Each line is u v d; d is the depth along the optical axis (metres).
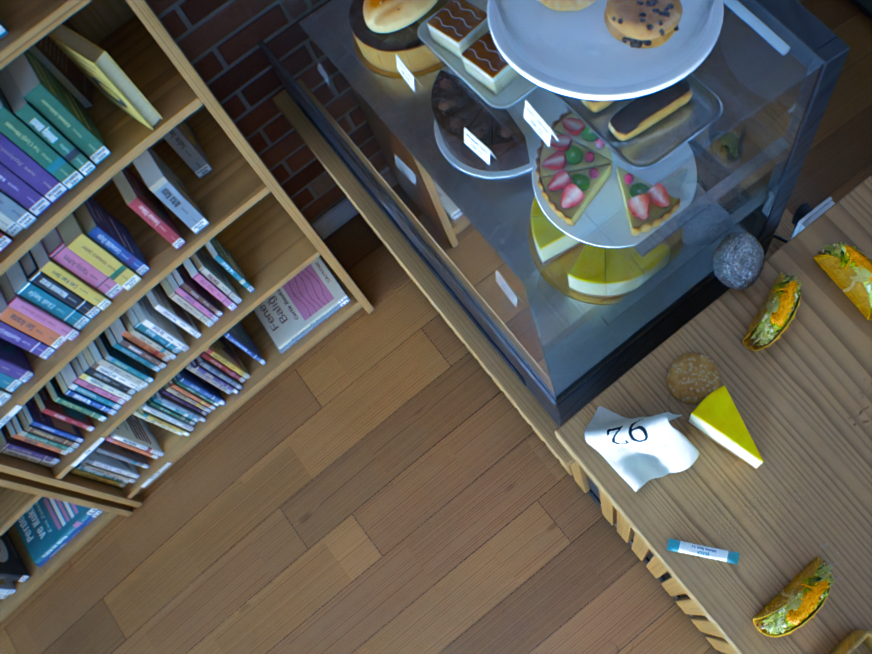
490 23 0.823
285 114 1.629
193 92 1.176
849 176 2.280
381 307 2.181
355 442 2.092
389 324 2.169
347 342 2.157
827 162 2.290
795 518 1.129
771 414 1.164
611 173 1.186
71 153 1.085
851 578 1.109
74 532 1.920
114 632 1.965
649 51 0.813
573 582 2.010
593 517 2.048
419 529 2.040
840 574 1.110
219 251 1.617
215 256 1.563
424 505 2.054
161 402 1.817
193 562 2.013
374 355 2.148
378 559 2.021
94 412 1.632
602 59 0.810
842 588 1.105
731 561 1.109
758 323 1.153
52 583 1.995
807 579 1.056
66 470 1.665
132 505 2.010
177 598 1.990
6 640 1.950
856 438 1.156
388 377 2.134
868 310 1.179
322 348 2.153
